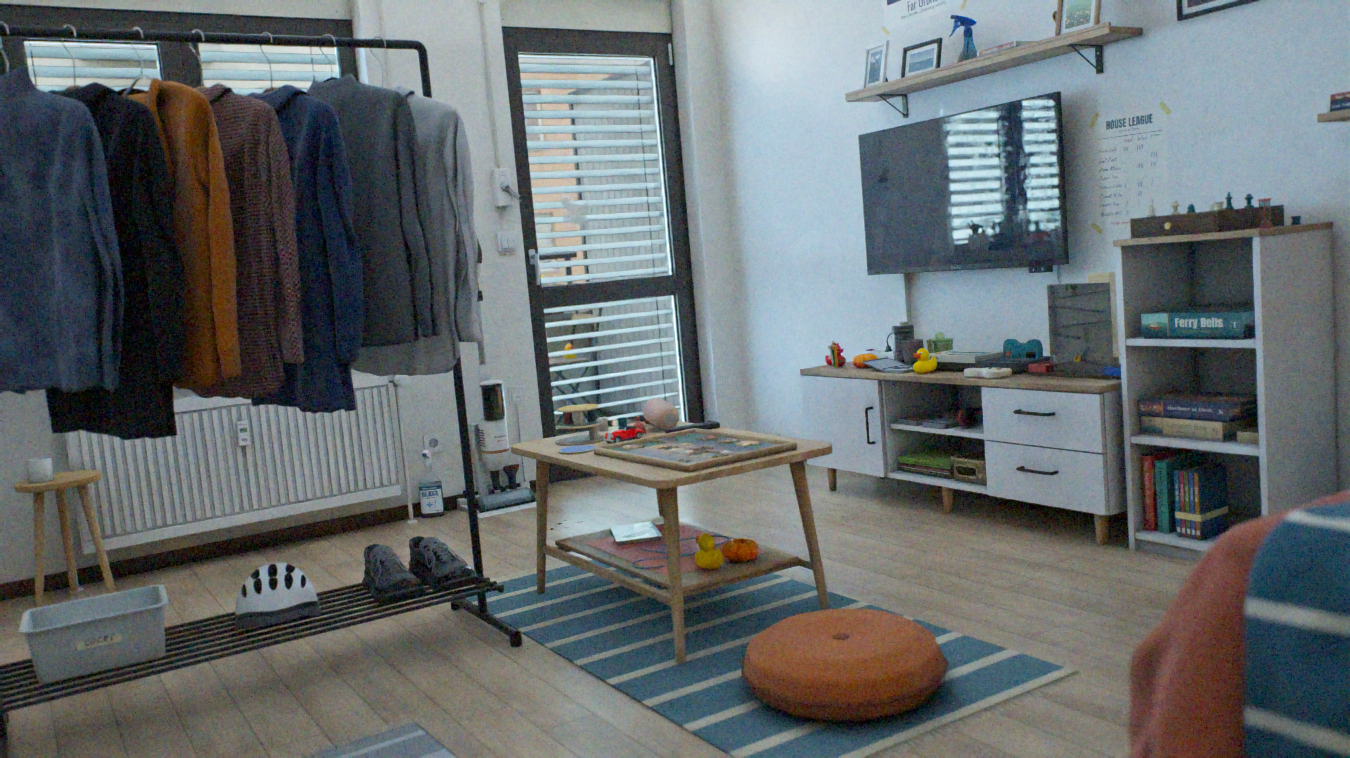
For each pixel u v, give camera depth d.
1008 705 2.271
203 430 4.060
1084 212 3.665
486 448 4.595
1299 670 1.162
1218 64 3.218
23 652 3.235
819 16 4.651
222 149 2.632
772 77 4.970
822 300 4.871
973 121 3.900
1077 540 3.422
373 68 4.459
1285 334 2.901
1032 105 3.678
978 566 3.241
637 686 2.533
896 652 2.261
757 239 5.221
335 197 2.622
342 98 2.772
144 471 3.956
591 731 2.321
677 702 2.421
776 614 2.952
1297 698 1.161
